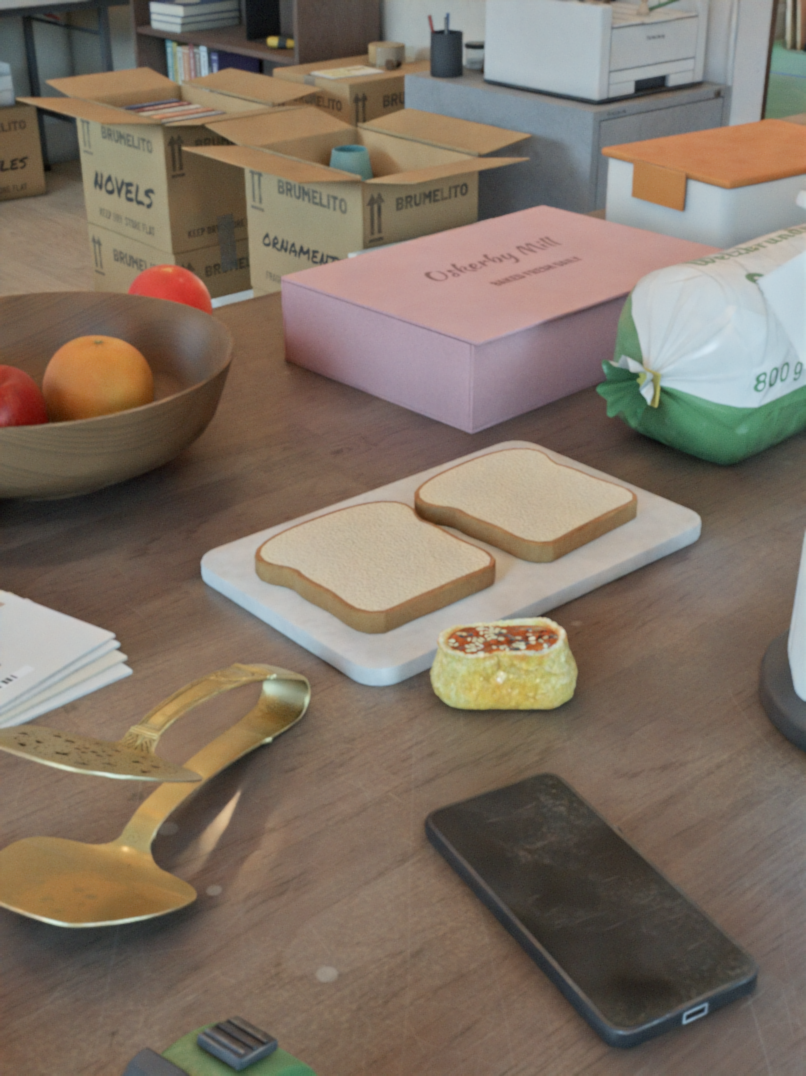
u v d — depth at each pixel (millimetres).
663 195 1371
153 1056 428
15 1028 537
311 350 1136
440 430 1037
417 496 885
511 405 1052
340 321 1098
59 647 761
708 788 665
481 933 581
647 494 917
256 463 988
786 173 1343
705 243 1352
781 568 852
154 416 877
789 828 639
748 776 673
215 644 778
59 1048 529
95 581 841
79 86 3731
